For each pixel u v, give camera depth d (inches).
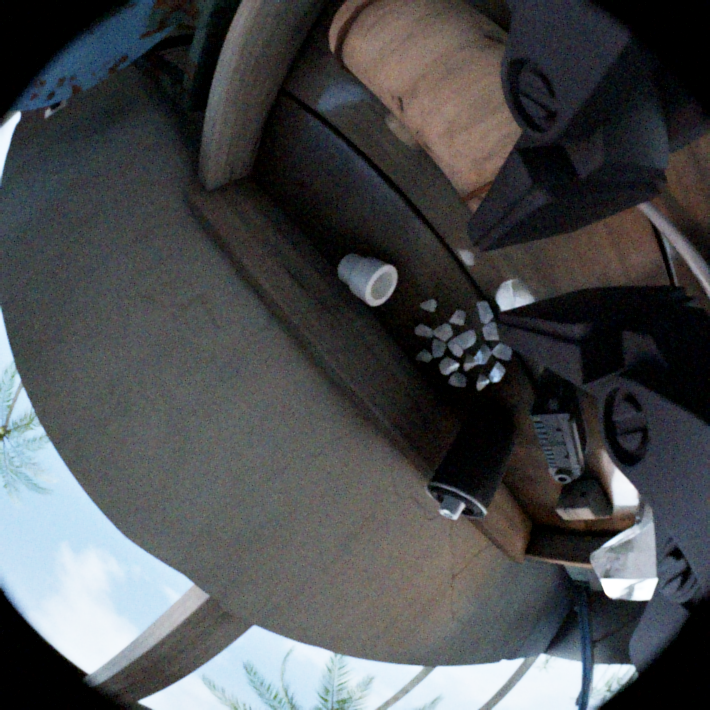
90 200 8.86
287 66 5.60
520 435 11.81
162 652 5.20
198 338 11.74
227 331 12.53
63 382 7.46
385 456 15.32
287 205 11.57
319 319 11.59
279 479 12.17
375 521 13.99
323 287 12.04
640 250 3.91
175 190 12.12
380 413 12.02
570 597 29.41
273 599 9.92
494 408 11.92
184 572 8.42
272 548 10.94
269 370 13.22
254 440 12.06
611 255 4.72
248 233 10.77
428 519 15.75
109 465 8.09
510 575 18.99
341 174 8.71
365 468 14.54
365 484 14.29
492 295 8.42
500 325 2.17
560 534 14.58
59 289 7.75
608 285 5.27
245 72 4.86
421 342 12.37
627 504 8.40
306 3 2.64
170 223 11.78
